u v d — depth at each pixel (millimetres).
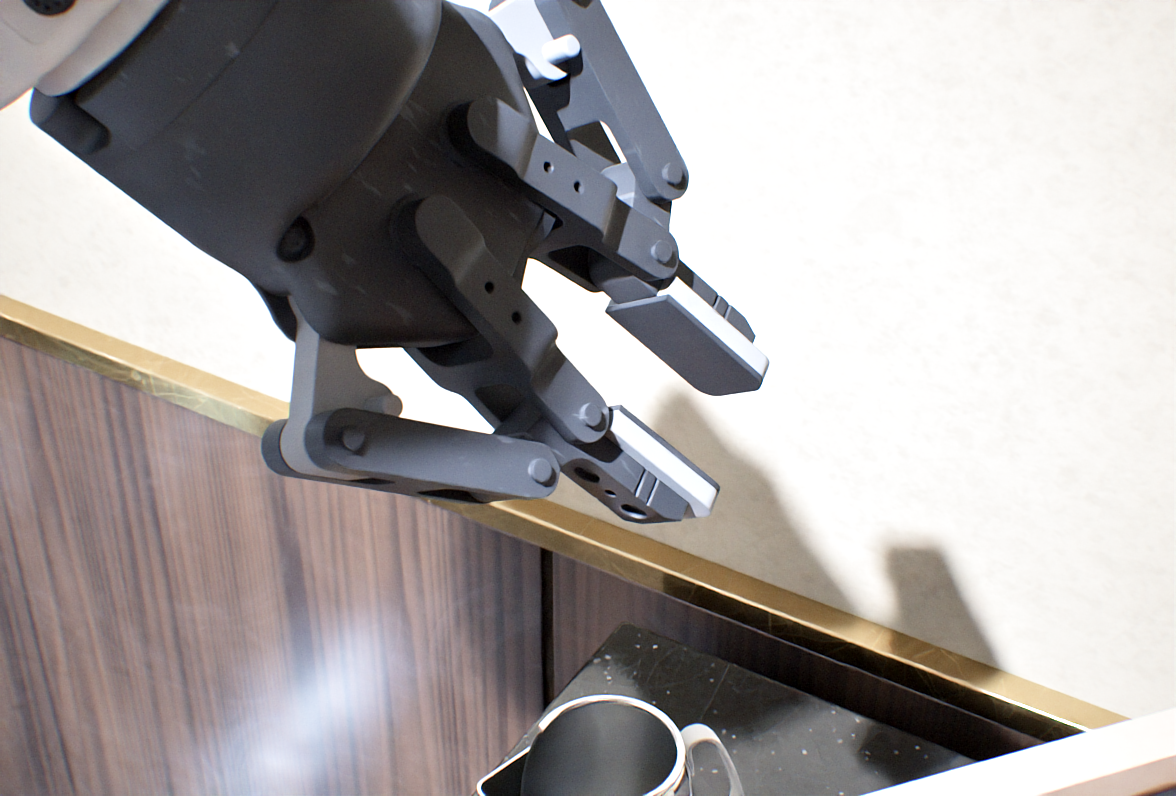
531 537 903
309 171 352
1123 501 736
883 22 684
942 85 685
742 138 743
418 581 971
